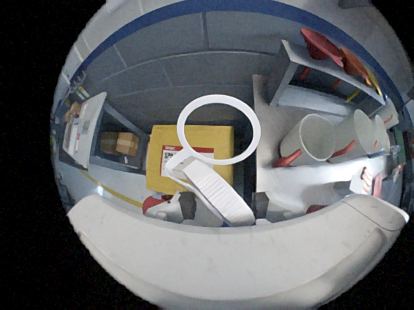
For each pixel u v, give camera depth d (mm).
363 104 443
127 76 420
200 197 84
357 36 186
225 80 559
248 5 217
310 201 344
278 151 387
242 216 70
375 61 231
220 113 863
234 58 435
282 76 309
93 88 367
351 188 272
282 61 298
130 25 176
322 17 194
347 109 486
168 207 65
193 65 457
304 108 439
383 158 420
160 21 223
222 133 965
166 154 880
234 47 383
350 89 491
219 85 593
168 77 508
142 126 1047
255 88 466
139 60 358
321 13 180
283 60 290
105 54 223
